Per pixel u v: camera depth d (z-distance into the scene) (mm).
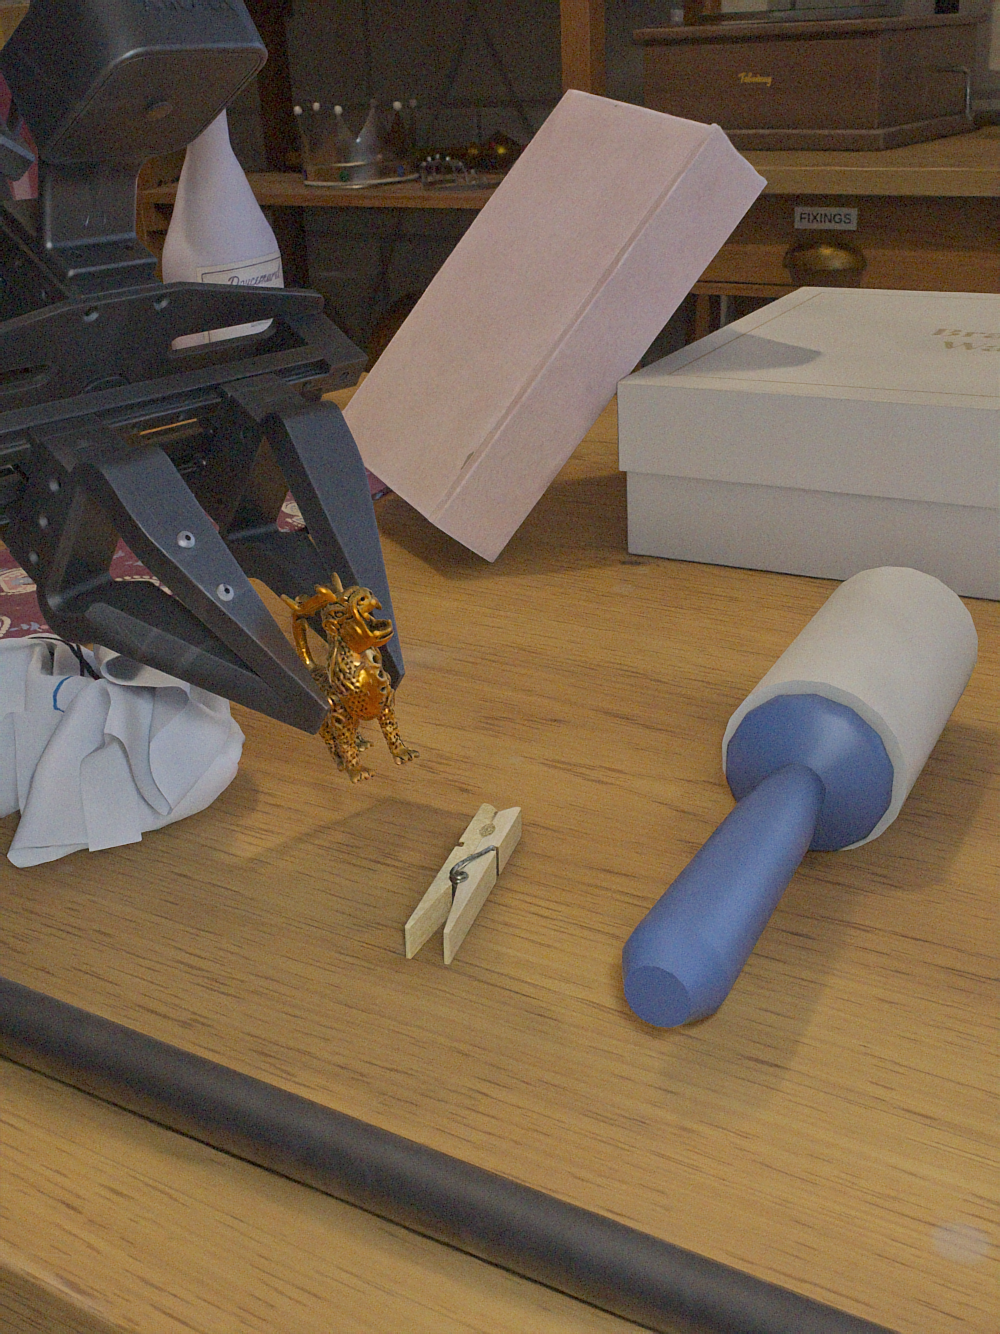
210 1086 326
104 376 395
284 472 390
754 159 1814
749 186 660
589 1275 278
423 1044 364
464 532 668
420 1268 298
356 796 484
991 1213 304
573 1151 327
